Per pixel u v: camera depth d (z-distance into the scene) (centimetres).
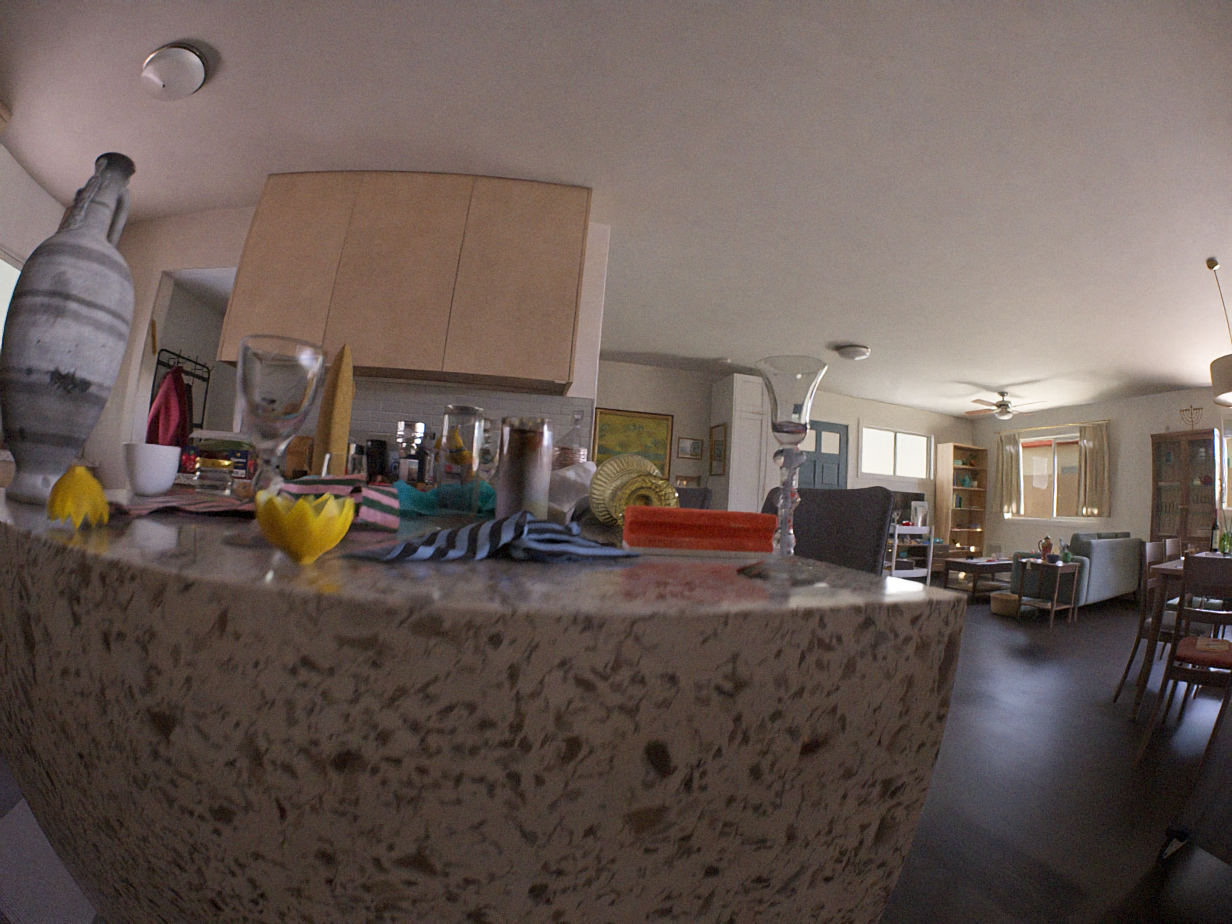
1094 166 117.3
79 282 23.1
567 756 22.3
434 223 195.7
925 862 90.1
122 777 15.5
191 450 146.6
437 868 20.4
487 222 201.1
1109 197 130.0
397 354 191.4
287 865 18.2
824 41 110.4
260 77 111.8
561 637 22.5
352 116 149.3
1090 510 443.9
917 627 27.4
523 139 175.9
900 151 156.4
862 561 66.3
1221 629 186.0
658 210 230.3
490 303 200.9
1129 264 170.2
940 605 27.9
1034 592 366.6
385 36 110.1
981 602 430.7
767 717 24.8
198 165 152.4
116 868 12.6
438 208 196.2
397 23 105.3
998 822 98.6
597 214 237.5
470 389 229.0
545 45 123.7
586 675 22.7
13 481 20.6
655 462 541.6
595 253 245.7
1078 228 163.2
